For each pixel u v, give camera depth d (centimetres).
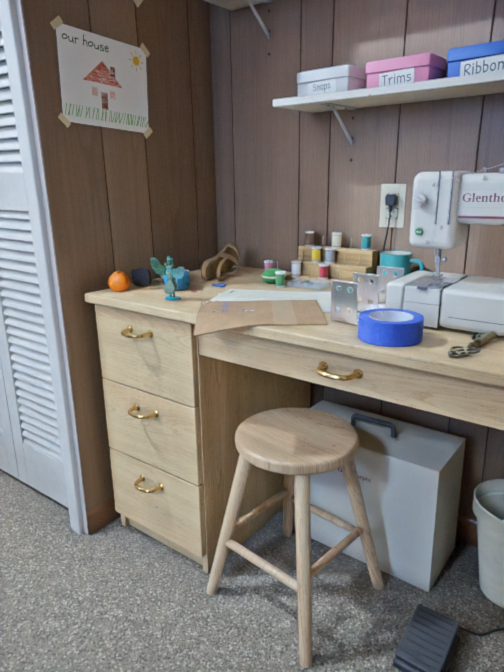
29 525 167.0
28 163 132.0
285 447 120.1
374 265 148.6
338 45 144.3
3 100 152.2
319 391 175.4
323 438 124.0
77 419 151.4
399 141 140.4
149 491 143.2
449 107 131.3
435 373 88.7
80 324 146.9
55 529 164.8
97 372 154.3
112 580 143.6
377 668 117.5
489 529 129.1
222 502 145.3
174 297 133.4
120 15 141.7
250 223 176.1
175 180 166.1
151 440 143.4
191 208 173.6
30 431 178.4
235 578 143.4
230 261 171.7
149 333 132.1
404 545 139.1
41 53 126.5
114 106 144.3
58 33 128.9
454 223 101.3
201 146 172.7
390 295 108.1
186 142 167.3
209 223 181.7
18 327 167.1
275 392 157.7
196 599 136.7
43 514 172.2
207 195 178.6
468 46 115.5
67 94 133.1
